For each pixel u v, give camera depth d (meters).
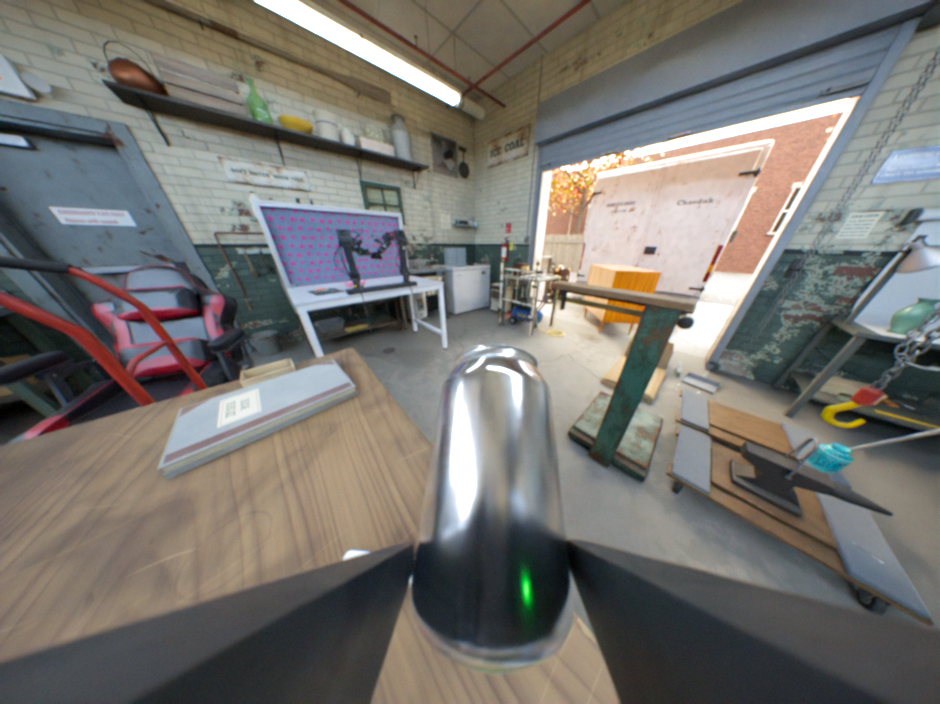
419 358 2.395
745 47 1.420
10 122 1.296
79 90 1.396
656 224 3.035
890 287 1.392
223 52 1.717
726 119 1.643
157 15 1.486
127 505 0.286
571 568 0.081
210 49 1.673
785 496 0.901
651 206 3.006
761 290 1.832
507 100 2.915
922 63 1.138
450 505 0.075
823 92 1.318
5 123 1.306
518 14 1.995
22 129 1.376
